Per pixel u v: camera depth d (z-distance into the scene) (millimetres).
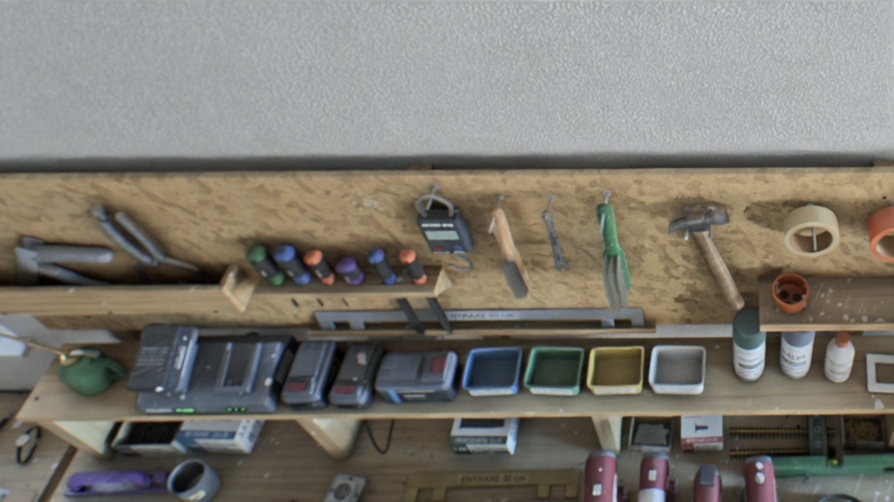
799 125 1336
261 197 1381
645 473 1613
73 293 1486
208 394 1610
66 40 1178
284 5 1137
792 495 1788
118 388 1670
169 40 1181
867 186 1381
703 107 1301
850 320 1524
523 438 1873
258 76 1237
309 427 1709
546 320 1704
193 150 1362
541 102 1288
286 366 1675
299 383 1597
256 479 1806
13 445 1914
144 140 1341
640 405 1650
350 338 1848
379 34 1179
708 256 1456
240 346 1641
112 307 1524
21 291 1481
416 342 1747
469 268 1497
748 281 1600
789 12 1159
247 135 1336
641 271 1569
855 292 1566
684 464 1834
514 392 1654
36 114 1292
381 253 1460
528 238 1482
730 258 1539
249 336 1692
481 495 1784
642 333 1698
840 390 1675
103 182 1345
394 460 1837
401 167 1402
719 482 1611
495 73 1240
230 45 1190
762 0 1142
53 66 1216
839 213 1437
